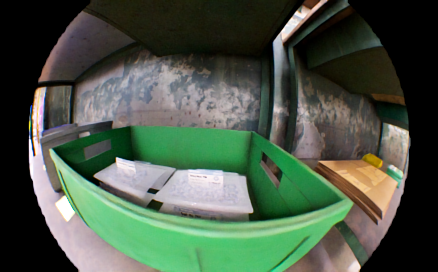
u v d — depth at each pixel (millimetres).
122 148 299
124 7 61
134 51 408
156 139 340
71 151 108
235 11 149
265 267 55
